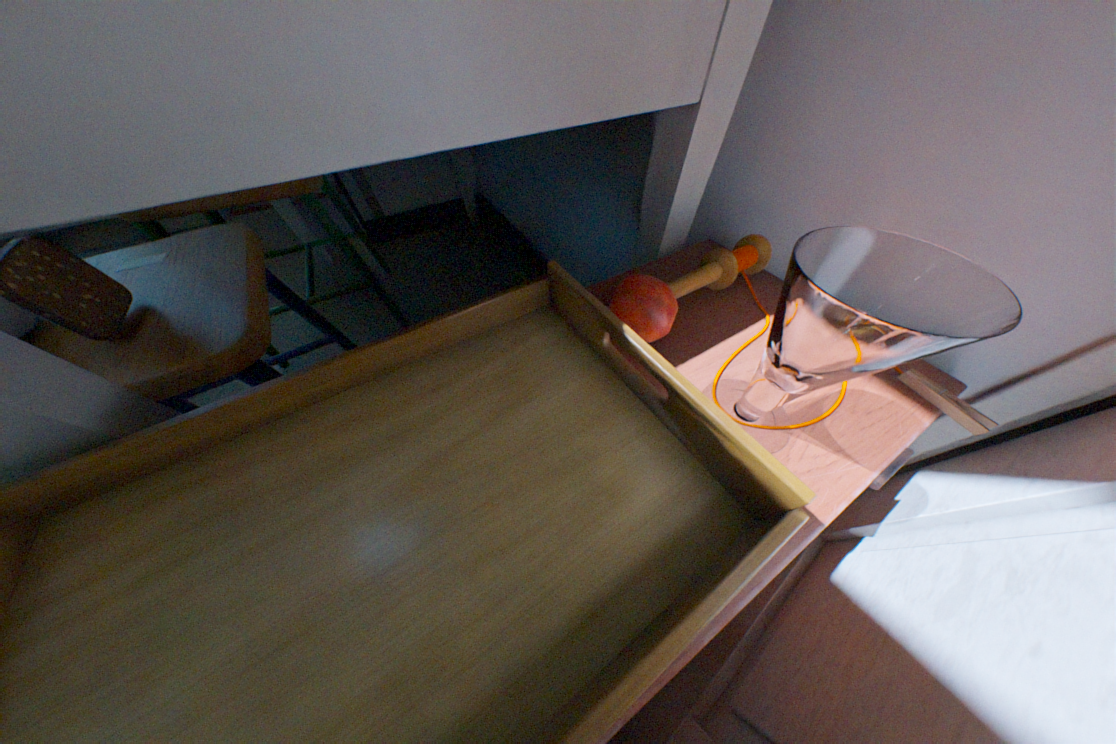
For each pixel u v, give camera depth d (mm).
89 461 205
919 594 234
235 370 337
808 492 166
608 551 199
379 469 235
